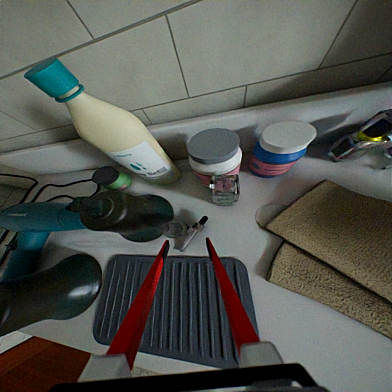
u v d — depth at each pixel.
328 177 0.212
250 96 0.176
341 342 0.139
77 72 0.153
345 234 0.169
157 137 0.230
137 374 0.777
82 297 0.202
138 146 0.161
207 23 0.115
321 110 0.173
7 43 0.130
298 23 0.114
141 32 0.121
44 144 0.287
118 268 0.225
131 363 0.056
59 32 0.122
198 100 0.183
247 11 0.108
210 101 0.184
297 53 0.133
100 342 0.186
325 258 0.162
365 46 0.127
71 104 0.119
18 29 0.121
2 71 0.154
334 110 0.172
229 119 0.190
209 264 0.196
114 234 0.259
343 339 0.140
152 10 0.109
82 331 0.200
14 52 0.137
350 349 0.136
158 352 0.167
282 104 0.172
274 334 0.153
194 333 0.167
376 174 0.198
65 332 0.204
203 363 0.154
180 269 0.201
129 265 0.223
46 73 0.094
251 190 0.232
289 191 0.217
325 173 0.216
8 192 0.575
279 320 0.157
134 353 0.059
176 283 0.195
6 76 0.159
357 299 0.147
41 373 0.891
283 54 0.134
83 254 0.249
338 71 0.147
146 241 0.230
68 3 0.106
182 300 0.185
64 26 0.118
